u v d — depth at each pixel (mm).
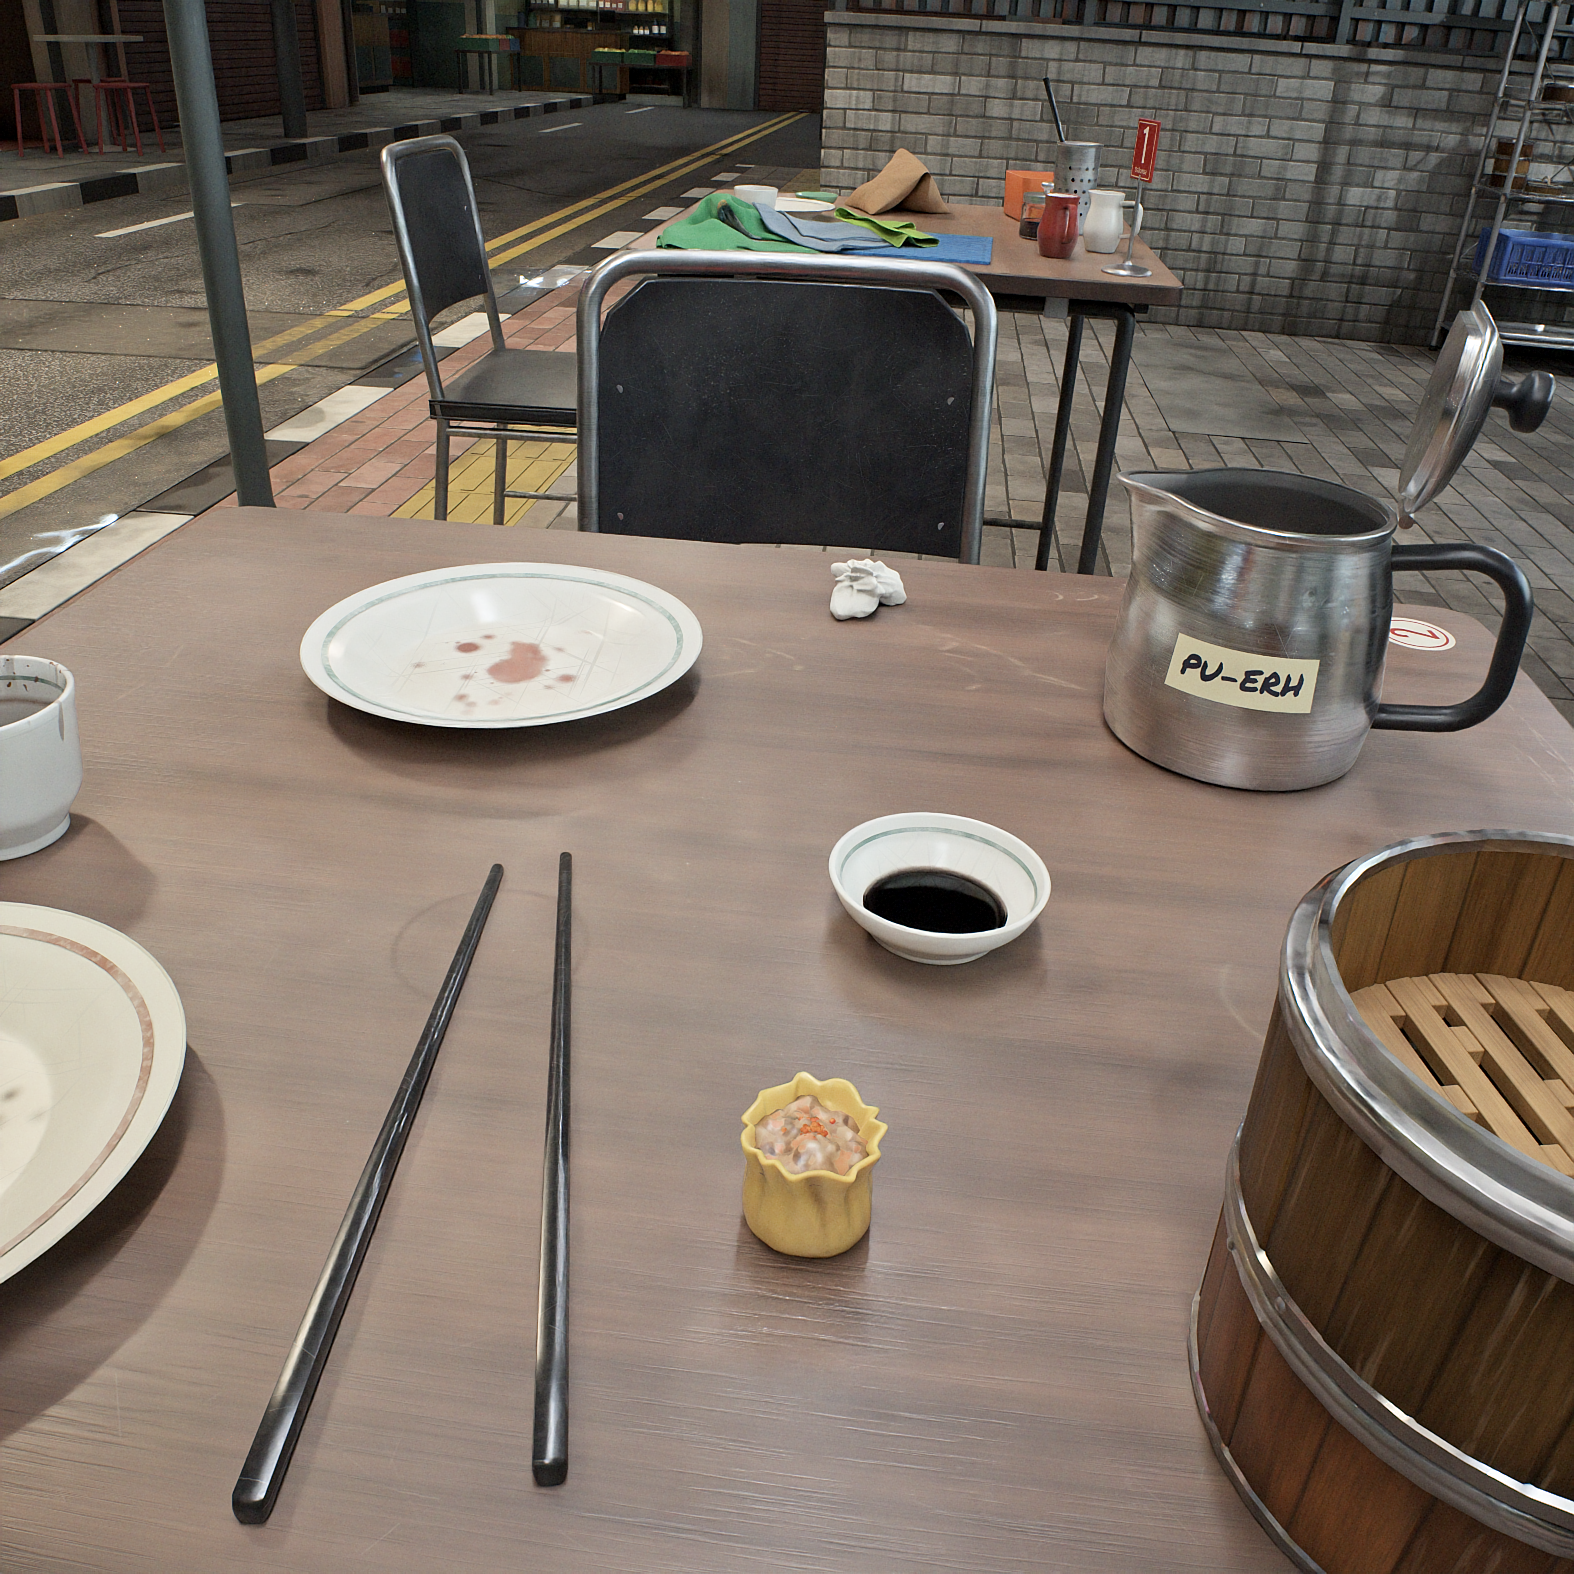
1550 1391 205
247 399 2746
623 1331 306
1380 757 573
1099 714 597
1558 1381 203
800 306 1192
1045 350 4902
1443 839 285
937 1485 276
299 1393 279
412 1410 285
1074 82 5075
